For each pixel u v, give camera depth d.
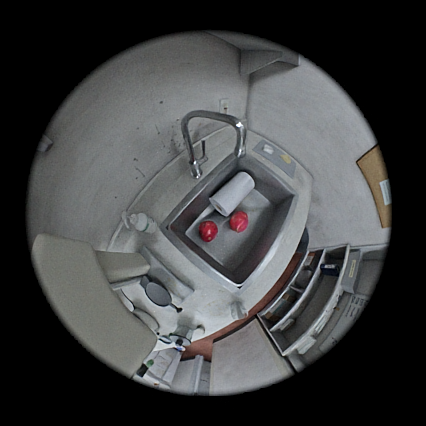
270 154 0.455
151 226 0.352
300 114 0.159
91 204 0.150
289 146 0.414
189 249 0.358
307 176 0.415
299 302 0.433
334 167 0.187
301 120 0.187
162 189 0.405
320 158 0.257
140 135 0.180
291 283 0.828
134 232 0.392
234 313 0.263
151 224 0.351
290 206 0.372
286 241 0.334
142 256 0.323
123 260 0.205
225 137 0.475
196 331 0.217
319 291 0.357
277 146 0.492
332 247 0.433
